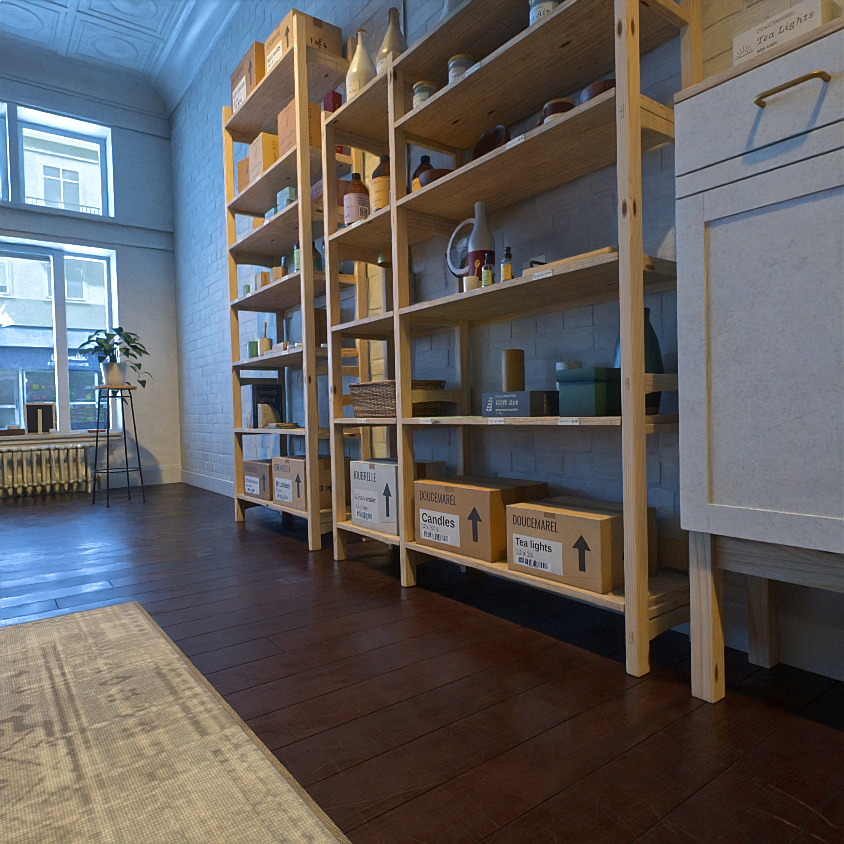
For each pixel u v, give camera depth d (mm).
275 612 1727
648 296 1547
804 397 979
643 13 1369
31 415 4641
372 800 884
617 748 1002
